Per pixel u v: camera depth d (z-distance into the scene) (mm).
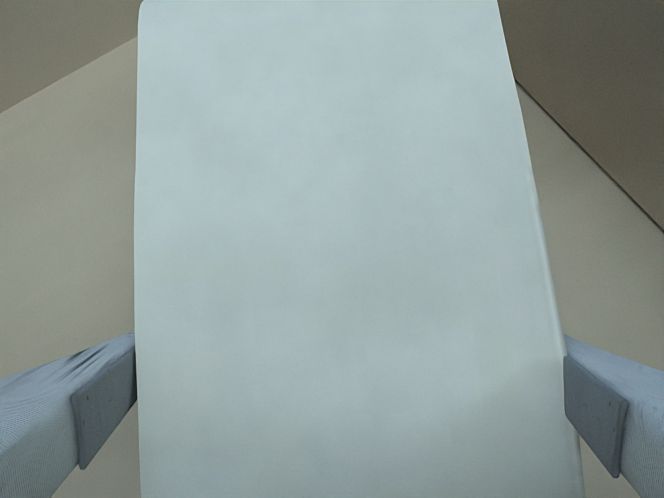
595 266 161
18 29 167
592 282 159
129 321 161
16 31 167
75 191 177
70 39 181
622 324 155
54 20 172
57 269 168
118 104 188
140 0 185
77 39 183
